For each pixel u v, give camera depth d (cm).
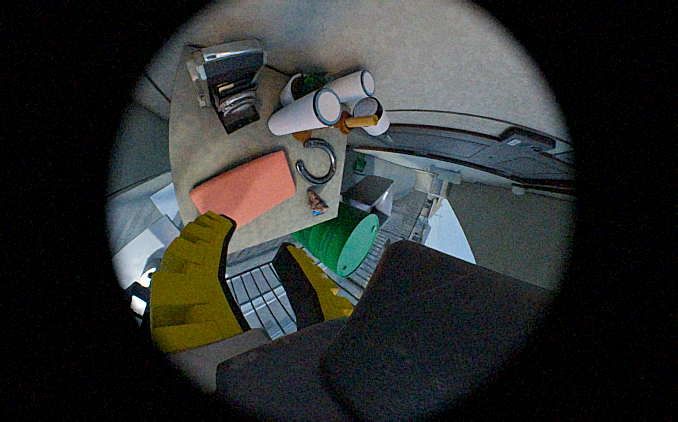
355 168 204.7
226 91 8.9
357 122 16.9
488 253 125.4
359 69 17.7
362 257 113.3
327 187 39.5
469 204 285.2
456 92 15.5
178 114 8.7
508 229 95.6
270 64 15.8
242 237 22.9
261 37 9.1
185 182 12.5
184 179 12.3
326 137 33.0
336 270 78.4
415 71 14.6
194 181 13.7
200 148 13.1
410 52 11.0
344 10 6.3
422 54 10.6
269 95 18.5
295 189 28.5
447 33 5.8
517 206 86.5
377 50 12.2
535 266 38.7
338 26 8.7
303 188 32.6
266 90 17.7
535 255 42.6
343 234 79.8
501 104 11.3
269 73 16.5
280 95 19.7
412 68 14.2
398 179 448.1
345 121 18.0
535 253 43.3
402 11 5.2
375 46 11.5
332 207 44.3
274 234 29.3
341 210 96.0
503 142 19.9
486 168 68.3
